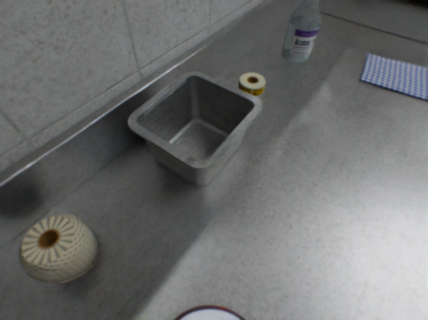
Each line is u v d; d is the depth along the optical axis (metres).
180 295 0.338
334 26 0.793
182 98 0.474
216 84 0.450
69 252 0.303
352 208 0.419
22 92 0.306
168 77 0.481
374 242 0.386
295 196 0.431
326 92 0.598
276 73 0.640
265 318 0.324
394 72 0.646
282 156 0.482
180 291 0.341
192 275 0.353
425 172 0.465
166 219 0.402
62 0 0.292
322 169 0.465
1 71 0.279
